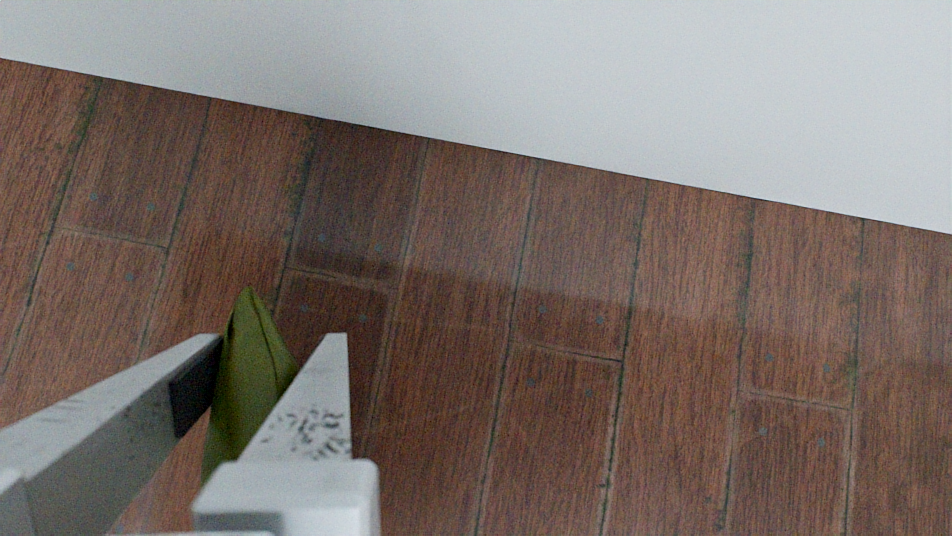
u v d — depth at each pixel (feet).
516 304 1.184
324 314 1.164
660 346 1.180
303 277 1.176
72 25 1.020
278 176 1.213
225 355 0.525
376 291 1.177
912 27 0.647
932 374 1.192
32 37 1.101
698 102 0.891
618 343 1.178
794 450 1.153
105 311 1.148
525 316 1.180
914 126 0.849
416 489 1.111
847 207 1.204
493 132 1.150
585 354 1.171
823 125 0.892
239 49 0.994
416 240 1.200
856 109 0.831
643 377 1.167
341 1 0.796
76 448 0.346
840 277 1.222
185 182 1.202
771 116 0.893
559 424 1.144
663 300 1.198
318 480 0.291
